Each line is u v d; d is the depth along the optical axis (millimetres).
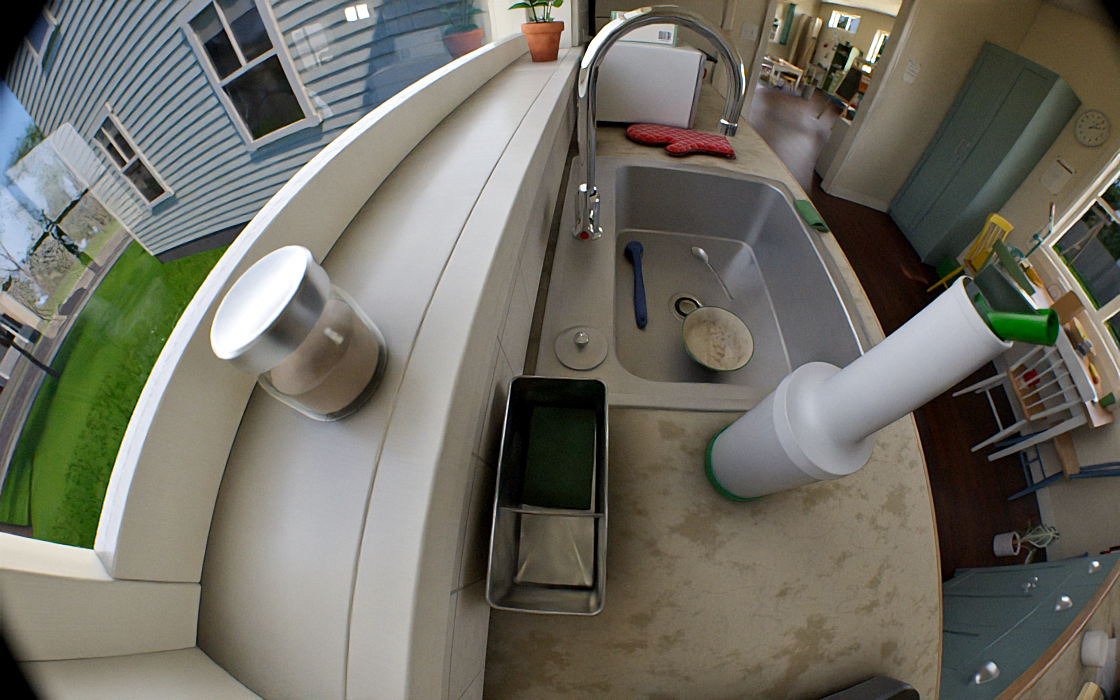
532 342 425
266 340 80
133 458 62
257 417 130
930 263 1874
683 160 689
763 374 603
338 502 112
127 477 57
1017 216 998
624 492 328
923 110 1305
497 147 262
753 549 287
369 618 88
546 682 225
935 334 94
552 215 556
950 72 929
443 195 221
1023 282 682
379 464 121
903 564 245
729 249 791
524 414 352
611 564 290
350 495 114
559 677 229
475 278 173
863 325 430
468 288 169
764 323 667
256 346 78
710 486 327
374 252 191
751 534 296
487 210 206
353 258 190
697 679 219
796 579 263
